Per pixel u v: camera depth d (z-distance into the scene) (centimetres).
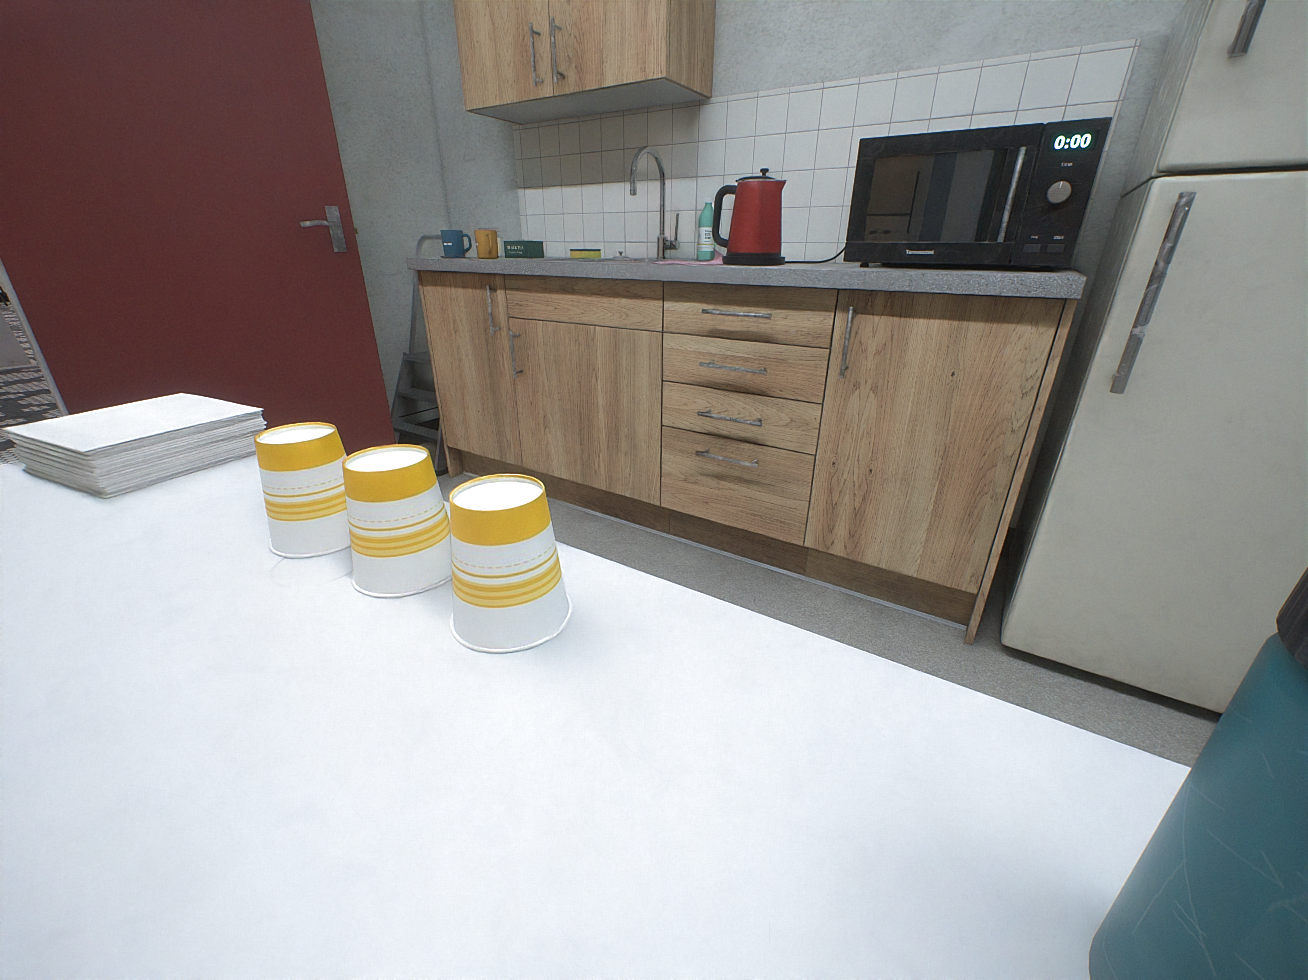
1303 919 12.3
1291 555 104.4
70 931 19.8
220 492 54.7
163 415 61.8
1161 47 130.7
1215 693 118.4
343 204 198.9
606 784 25.4
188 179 173.0
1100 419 113.0
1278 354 96.4
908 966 19.0
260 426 64.7
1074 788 25.4
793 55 171.3
